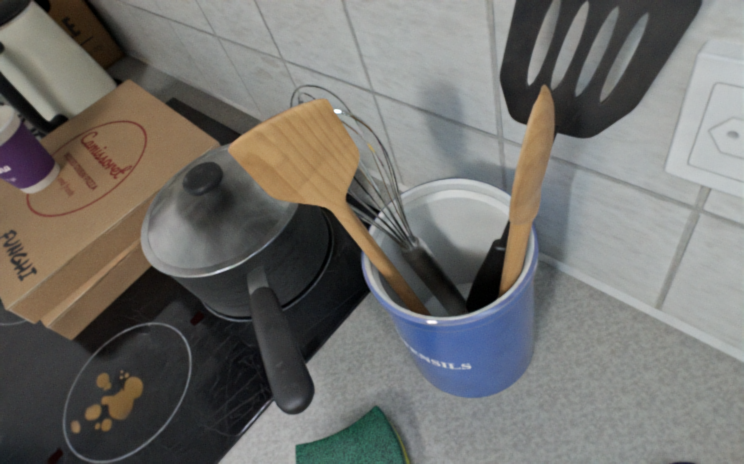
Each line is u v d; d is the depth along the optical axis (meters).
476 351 0.345
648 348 0.415
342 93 0.532
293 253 0.494
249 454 0.448
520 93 0.274
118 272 0.594
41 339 0.597
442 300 0.431
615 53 0.235
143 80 0.961
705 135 0.262
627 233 0.381
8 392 0.560
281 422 0.459
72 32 0.960
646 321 0.429
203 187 0.466
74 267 0.561
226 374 0.499
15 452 0.508
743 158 0.256
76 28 0.962
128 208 0.581
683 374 0.396
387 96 0.474
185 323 0.554
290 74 0.586
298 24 0.489
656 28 0.218
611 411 0.393
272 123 0.239
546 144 0.207
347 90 0.519
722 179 0.274
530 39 0.245
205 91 0.868
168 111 0.695
